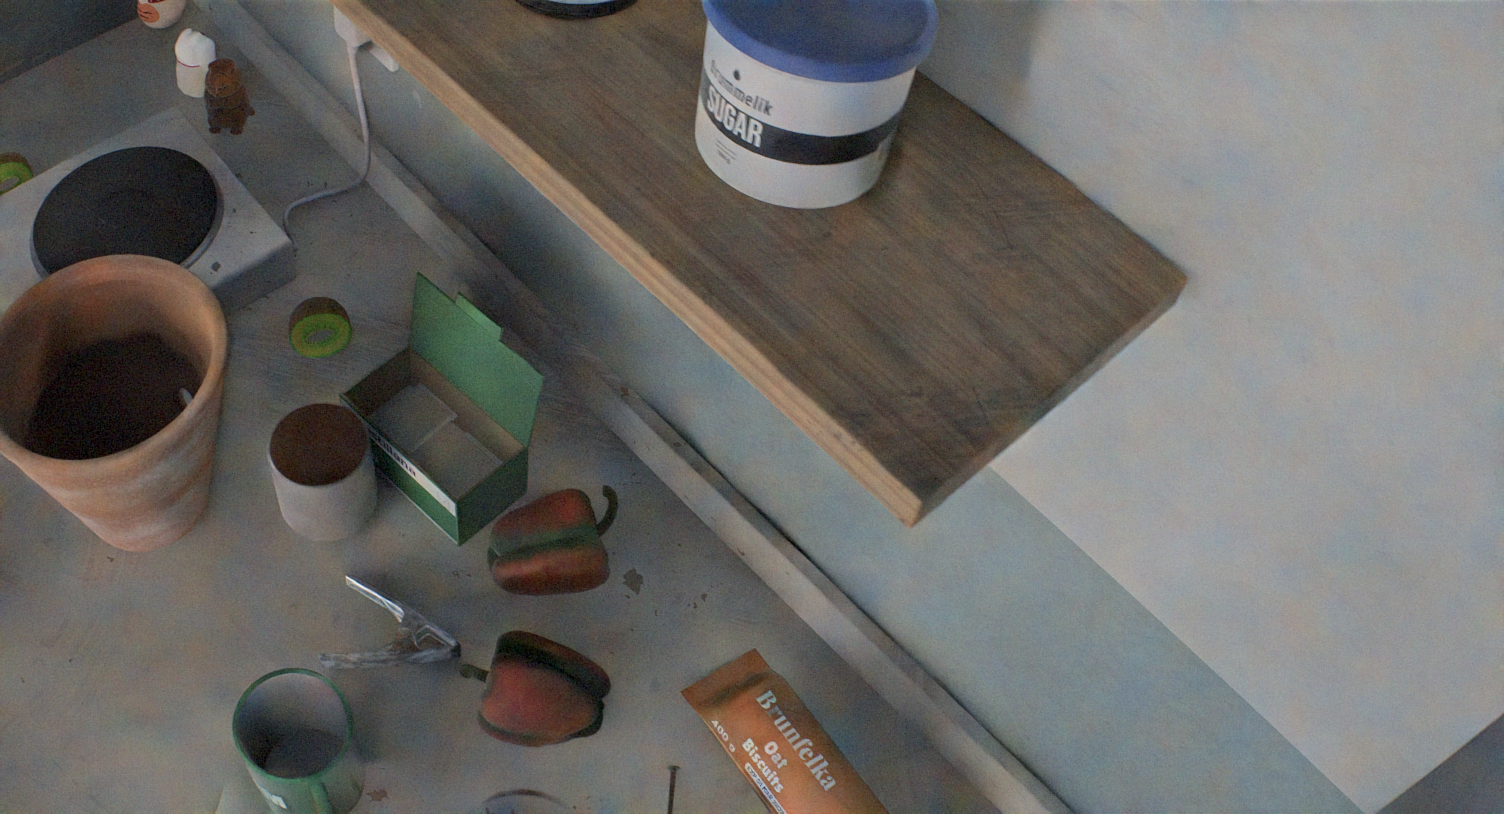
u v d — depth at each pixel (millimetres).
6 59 1253
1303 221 519
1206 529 654
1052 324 547
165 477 845
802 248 552
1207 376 605
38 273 1021
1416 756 605
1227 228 553
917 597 893
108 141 1129
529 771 892
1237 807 738
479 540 999
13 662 868
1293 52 481
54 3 1256
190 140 1142
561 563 928
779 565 980
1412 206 472
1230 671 690
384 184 1185
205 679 892
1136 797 812
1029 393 521
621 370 1049
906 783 925
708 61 541
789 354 515
